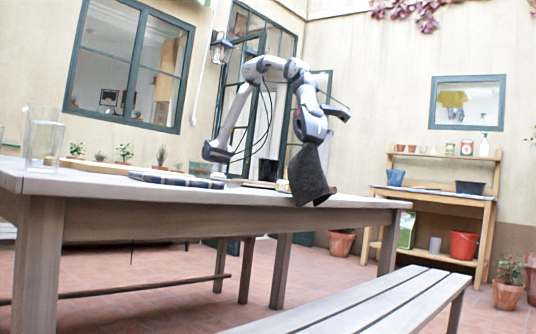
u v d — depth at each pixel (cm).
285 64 129.5
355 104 467.7
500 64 365.4
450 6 403.3
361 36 471.6
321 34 510.0
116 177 89.8
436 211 392.8
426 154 389.8
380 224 178.3
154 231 83.3
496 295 265.9
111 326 169.8
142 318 186.0
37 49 267.3
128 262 287.9
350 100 472.6
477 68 380.0
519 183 344.0
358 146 459.2
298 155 110.2
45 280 62.8
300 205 107.1
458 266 371.2
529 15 350.1
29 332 60.6
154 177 86.2
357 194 453.1
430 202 398.0
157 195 76.2
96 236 72.6
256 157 666.6
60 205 64.7
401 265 409.3
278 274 229.3
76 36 290.9
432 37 414.0
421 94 416.7
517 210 342.4
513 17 359.9
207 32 395.6
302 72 126.6
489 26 374.9
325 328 89.9
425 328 216.5
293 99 518.3
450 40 400.7
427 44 417.1
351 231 452.3
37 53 267.6
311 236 465.2
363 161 453.0
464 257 340.0
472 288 325.4
